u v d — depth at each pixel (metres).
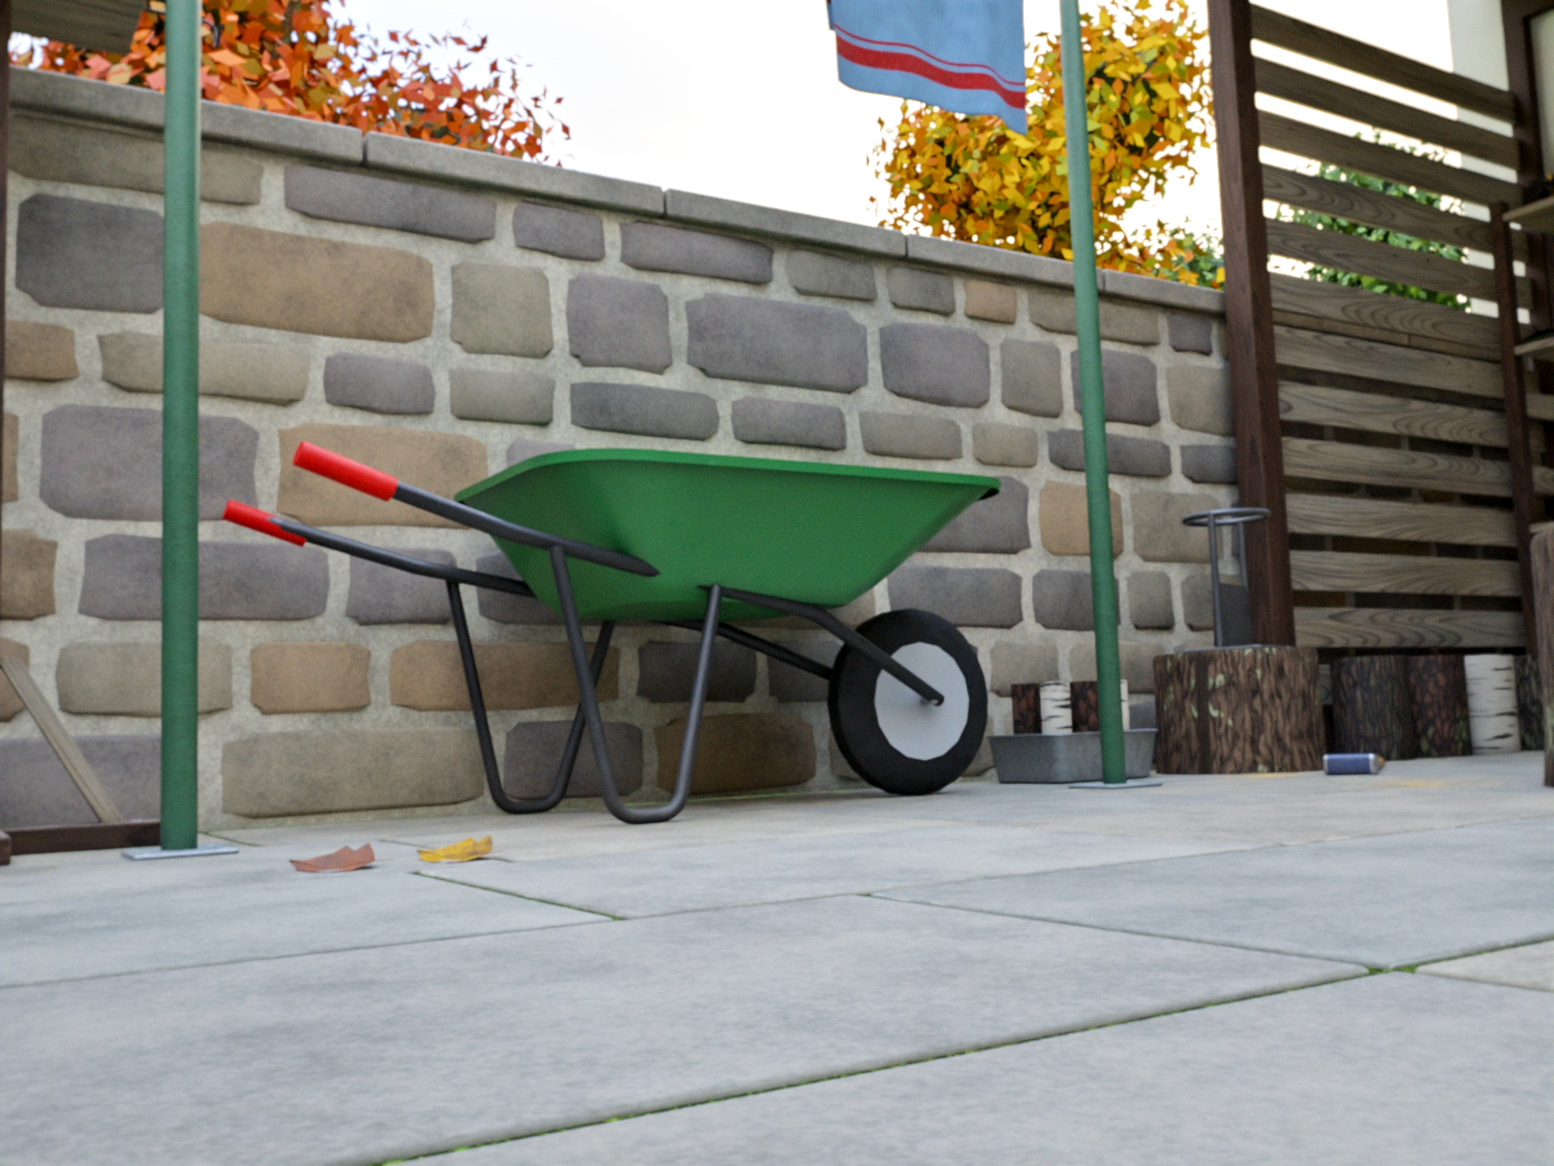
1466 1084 0.483
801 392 2.961
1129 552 3.411
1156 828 1.631
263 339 2.399
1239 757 2.971
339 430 2.444
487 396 2.585
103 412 2.249
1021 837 1.575
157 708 2.246
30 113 2.245
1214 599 3.088
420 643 2.483
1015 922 0.913
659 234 2.808
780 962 0.790
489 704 2.535
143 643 2.247
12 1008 0.732
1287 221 3.717
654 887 1.200
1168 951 0.778
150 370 2.290
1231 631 3.100
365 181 2.506
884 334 3.086
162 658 1.791
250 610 2.337
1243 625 3.161
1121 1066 0.526
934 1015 0.631
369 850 1.512
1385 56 4.019
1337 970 0.705
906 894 1.085
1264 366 3.518
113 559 2.235
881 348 3.081
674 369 2.808
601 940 0.900
